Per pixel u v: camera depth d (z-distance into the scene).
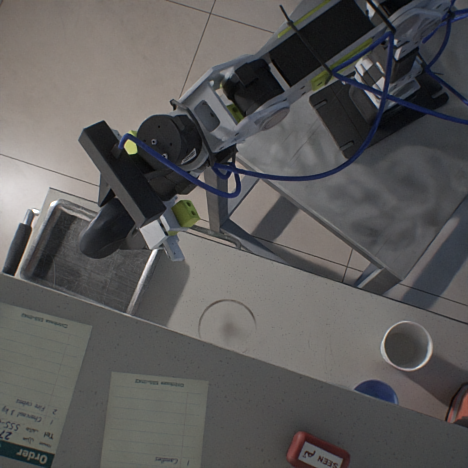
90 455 0.751
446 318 1.279
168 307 1.282
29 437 0.754
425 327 1.275
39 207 2.202
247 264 1.297
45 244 1.299
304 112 1.355
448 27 1.039
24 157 2.233
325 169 1.333
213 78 0.903
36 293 0.784
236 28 2.315
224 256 1.300
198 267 1.296
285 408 0.761
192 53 2.298
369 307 1.282
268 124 0.919
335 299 1.285
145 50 2.300
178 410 0.759
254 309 1.281
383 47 0.934
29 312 0.779
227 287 1.289
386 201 1.322
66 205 1.301
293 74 0.906
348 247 2.179
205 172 1.621
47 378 0.765
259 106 0.897
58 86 2.277
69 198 1.320
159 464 0.749
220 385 0.765
